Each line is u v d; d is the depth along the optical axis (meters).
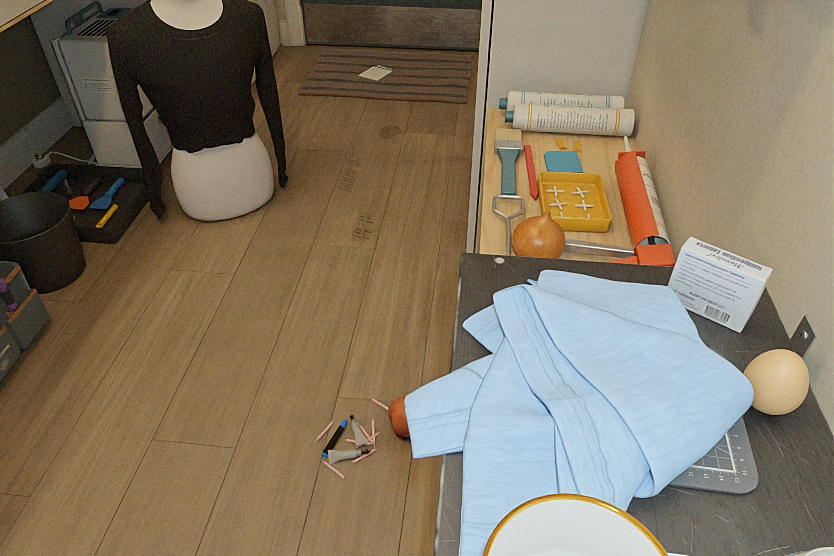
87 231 1.884
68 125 2.449
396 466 1.333
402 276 1.794
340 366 1.542
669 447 0.399
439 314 1.678
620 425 0.409
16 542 1.207
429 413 0.444
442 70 2.848
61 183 2.154
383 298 1.725
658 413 0.411
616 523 0.339
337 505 1.266
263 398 1.469
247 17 1.694
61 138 2.403
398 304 1.707
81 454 1.355
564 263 0.591
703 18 0.834
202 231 1.955
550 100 1.178
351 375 1.521
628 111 1.133
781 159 0.592
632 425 0.405
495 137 1.135
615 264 0.590
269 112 1.920
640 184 0.939
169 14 1.604
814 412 0.462
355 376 1.518
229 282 1.775
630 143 1.142
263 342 1.602
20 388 1.491
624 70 1.212
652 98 1.059
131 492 1.287
